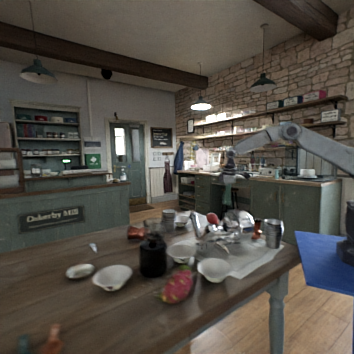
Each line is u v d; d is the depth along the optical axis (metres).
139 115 5.124
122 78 4.549
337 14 2.654
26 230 2.142
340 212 2.714
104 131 4.676
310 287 1.941
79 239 1.175
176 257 0.841
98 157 4.513
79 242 1.134
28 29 2.784
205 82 4.573
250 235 0.983
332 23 2.606
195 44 3.214
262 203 2.966
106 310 0.631
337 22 2.675
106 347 0.512
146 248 0.777
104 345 0.517
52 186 2.256
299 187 2.525
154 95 5.316
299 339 1.419
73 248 1.063
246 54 3.587
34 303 0.676
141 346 0.511
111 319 0.596
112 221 2.659
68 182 2.342
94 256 0.971
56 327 0.567
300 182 2.500
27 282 0.788
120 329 0.561
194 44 3.213
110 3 2.328
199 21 2.666
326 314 1.629
